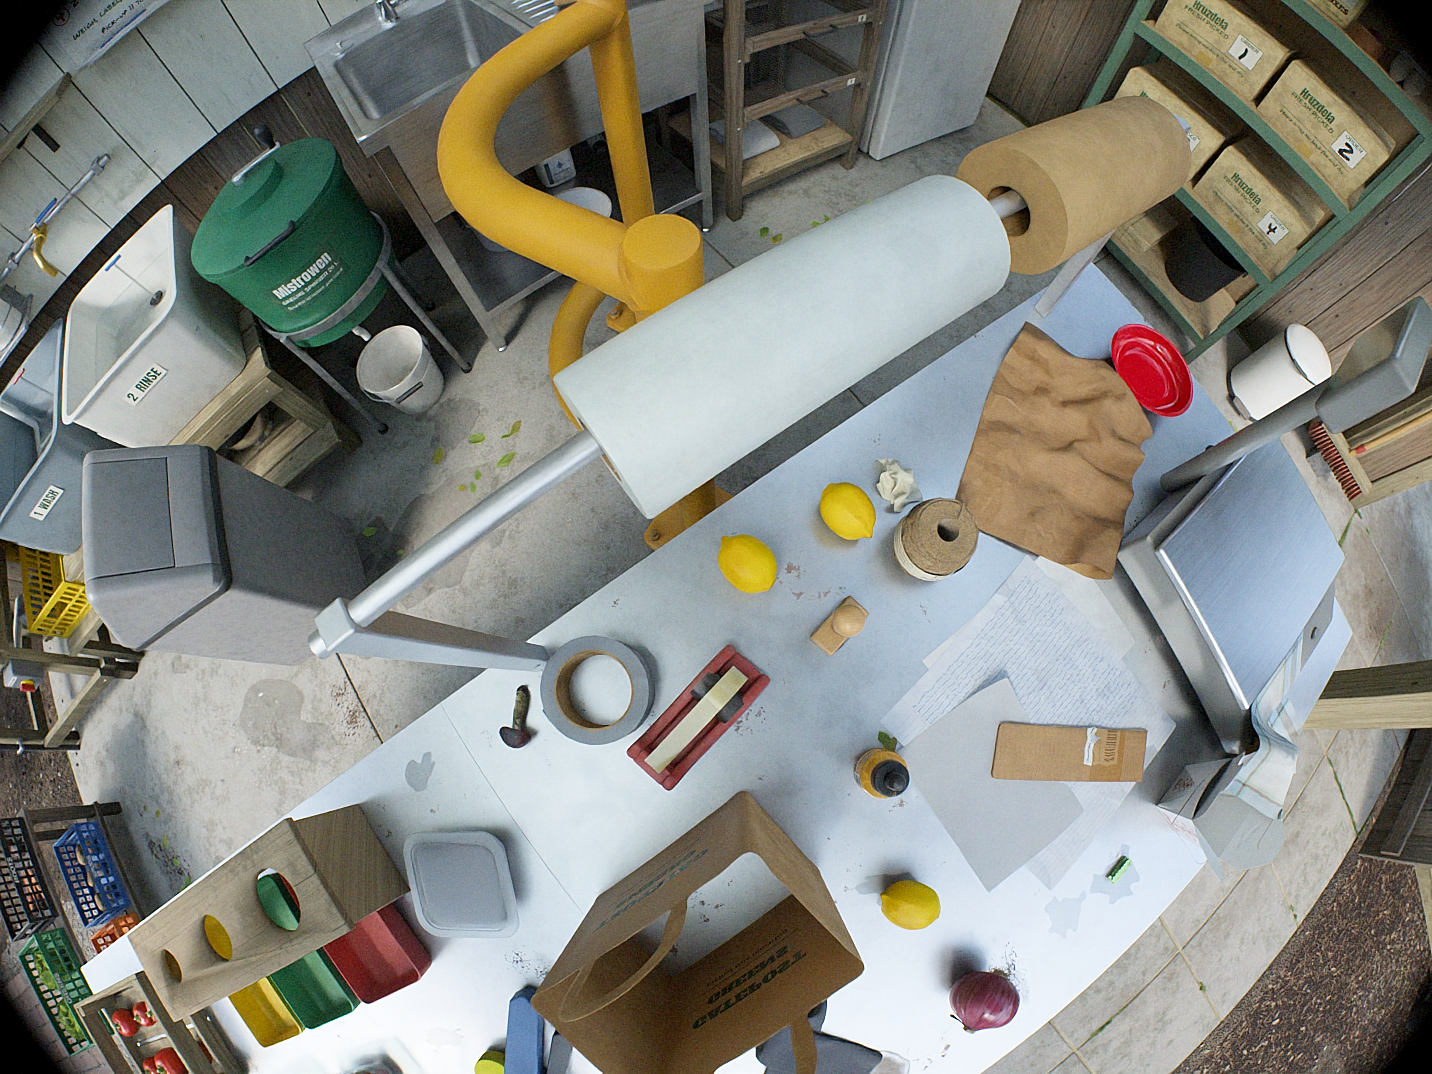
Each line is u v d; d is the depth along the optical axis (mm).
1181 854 532
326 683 1451
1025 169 307
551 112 1045
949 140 1943
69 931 791
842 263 277
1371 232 976
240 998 460
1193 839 493
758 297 271
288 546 1171
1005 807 560
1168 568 522
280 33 815
